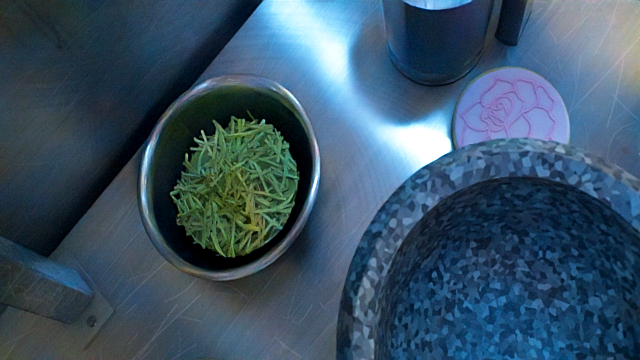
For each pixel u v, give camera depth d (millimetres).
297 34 439
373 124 406
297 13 444
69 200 419
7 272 316
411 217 261
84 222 419
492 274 324
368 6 436
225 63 441
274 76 431
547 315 317
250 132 382
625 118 379
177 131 386
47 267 355
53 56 341
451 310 326
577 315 307
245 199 364
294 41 437
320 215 393
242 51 442
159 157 378
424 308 318
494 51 408
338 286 376
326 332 368
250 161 376
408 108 406
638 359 279
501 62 405
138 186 363
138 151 430
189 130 394
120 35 373
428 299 319
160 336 385
